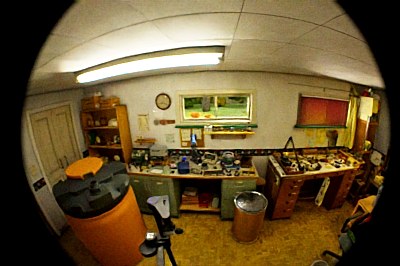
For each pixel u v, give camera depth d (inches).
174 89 89.51
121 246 49.45
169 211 28.97
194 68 72.04
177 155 102.03
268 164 97.17
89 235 41.01
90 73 37.15
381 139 68.23
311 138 90.60
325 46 22.40
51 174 62.68
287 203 75.80
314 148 92.43
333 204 76.38
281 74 81.32
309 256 52.25
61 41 13.69
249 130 88.47
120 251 49.09
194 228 82.75
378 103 61.37
